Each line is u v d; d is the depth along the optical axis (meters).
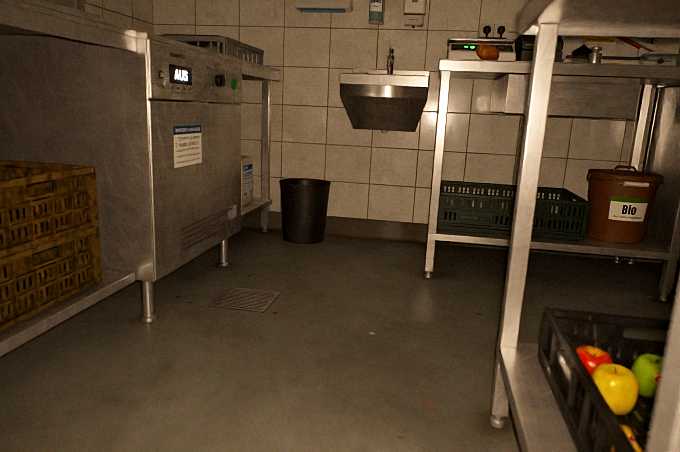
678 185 2.005
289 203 2.641
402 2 2.606
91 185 1.375
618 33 1.009
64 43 1.468
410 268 2.352
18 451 1.027
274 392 1.282
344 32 2.685
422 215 2.815
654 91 2.493
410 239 2.848
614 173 2.127
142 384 1.290
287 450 1.068
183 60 1.631
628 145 2.563
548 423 0.857
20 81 1.517
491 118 2.648
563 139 2.609
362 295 1.981
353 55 2.701
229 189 2.109
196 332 1.595
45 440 1.063
